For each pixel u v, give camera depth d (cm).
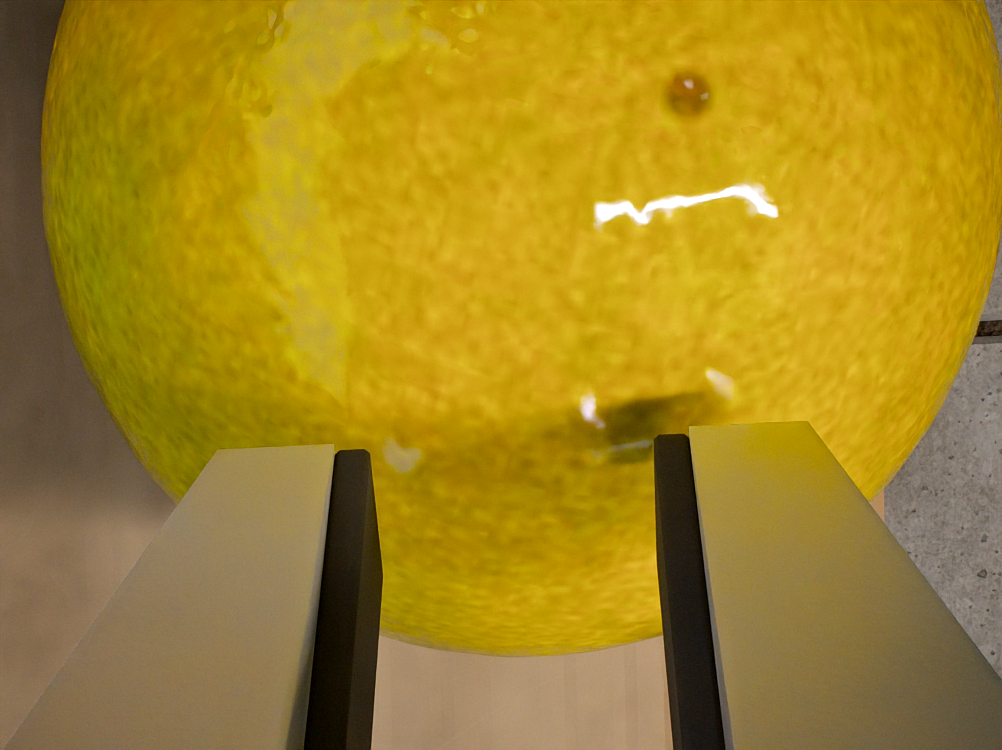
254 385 13.6
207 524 11.9
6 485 19.1
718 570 11.2
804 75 13.0
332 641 11.3
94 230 14.2
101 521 19.3
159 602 11.2
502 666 20.2
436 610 14.5
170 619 11.1
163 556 11.6
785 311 13.2
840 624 10.6
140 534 19.4
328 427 13.4
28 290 19.0
